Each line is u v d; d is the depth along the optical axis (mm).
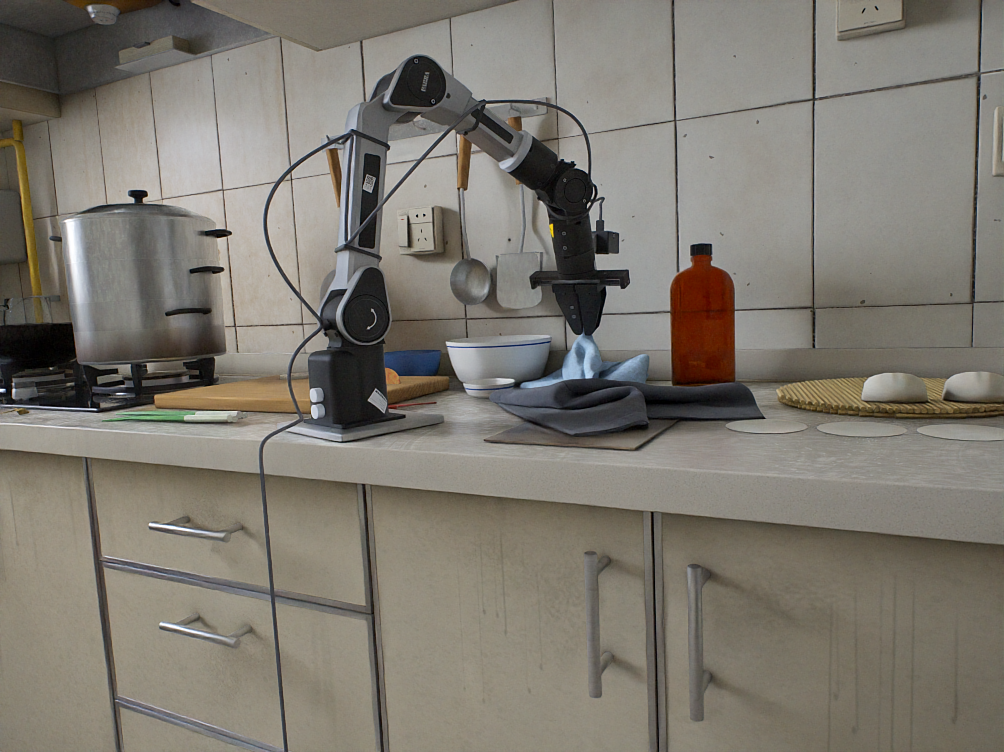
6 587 1199
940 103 999
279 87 1524
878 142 1039
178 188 1698
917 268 1036
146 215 1257
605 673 713
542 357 1200
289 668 916
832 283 1089
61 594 1128
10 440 1070
